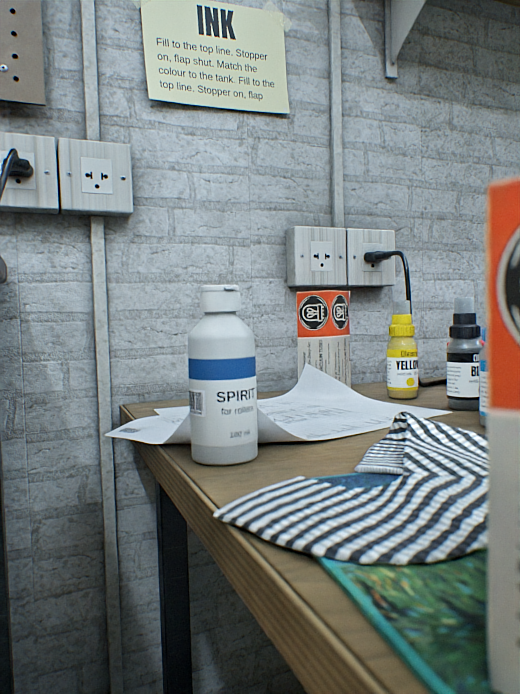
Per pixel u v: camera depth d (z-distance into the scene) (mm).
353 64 790
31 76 604
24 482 638
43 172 605
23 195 598
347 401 634
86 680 674
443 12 850
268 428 418
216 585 738
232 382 371
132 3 665
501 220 135
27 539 641
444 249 869
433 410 563
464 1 865
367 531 240
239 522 262
